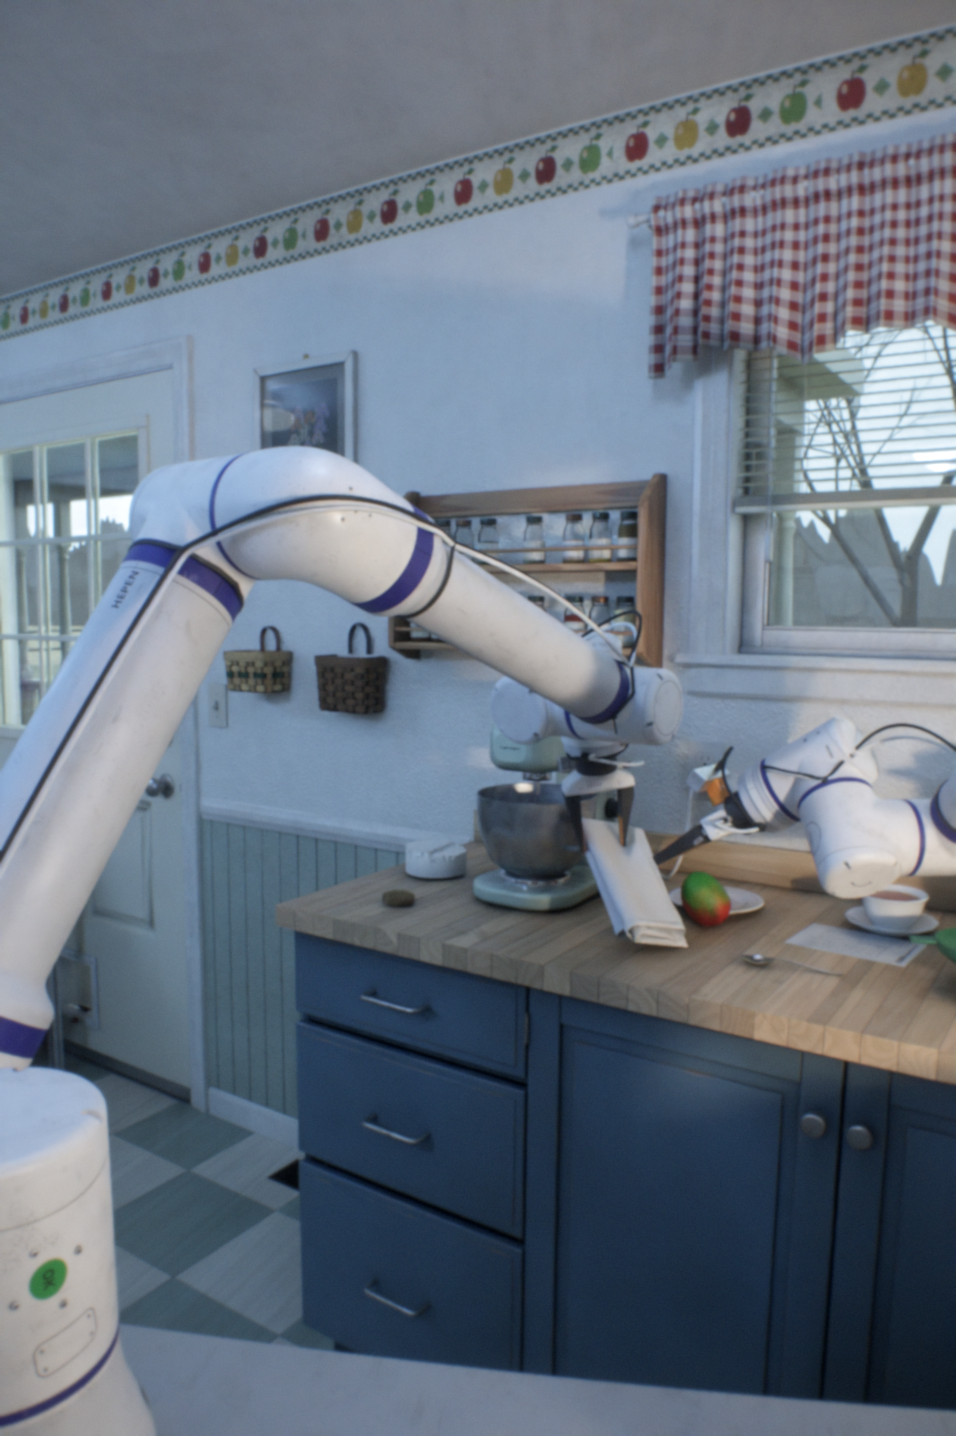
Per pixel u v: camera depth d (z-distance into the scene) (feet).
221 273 8.313
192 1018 9.257
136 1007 9.775
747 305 5.698
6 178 7.251
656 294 6.008
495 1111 5.045
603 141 6.364
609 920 5.409
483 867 6.531
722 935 5.158
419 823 7.652
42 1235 2.030
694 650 6.276
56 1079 2.357
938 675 5.522
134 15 5.228
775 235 5.561
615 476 6.528
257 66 5.767
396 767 7.728
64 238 8.480
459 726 7.373
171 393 8.764
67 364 9.448
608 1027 4.655
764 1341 4.360
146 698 2.920
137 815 9.529
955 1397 3.921
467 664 7.288
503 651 3.599
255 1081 8.918
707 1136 4.434
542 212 6.648
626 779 5.082
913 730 5.656
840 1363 4.166
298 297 7.875
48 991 9.697
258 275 8.089
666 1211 4.577
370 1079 5.492
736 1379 4.449
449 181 7.022
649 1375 4.697
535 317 6.746
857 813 4.170
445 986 5.151
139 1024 9.773
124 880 9.709
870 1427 2.471
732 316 5.669
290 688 8.268
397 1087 5.389
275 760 8.432
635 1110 4.623
